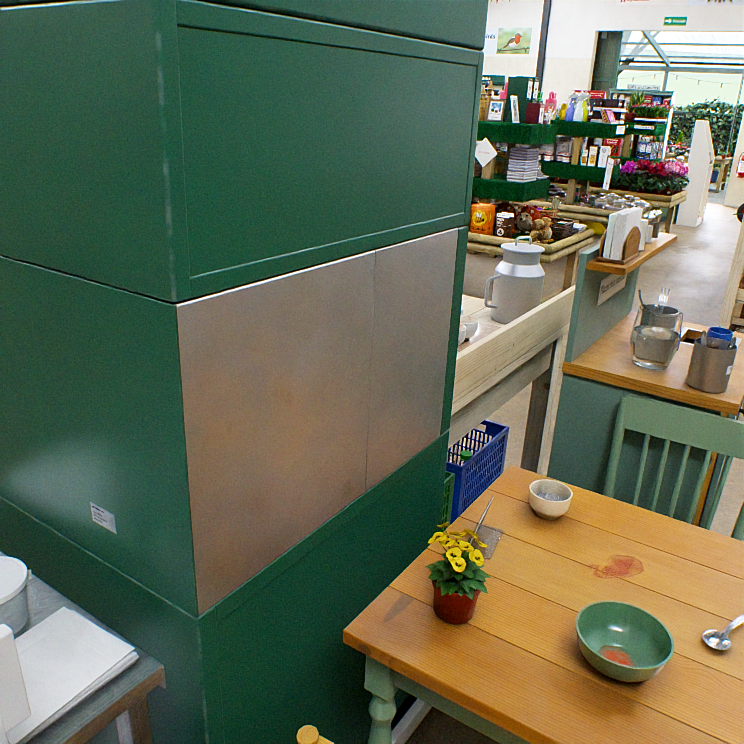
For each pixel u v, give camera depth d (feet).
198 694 3.423
